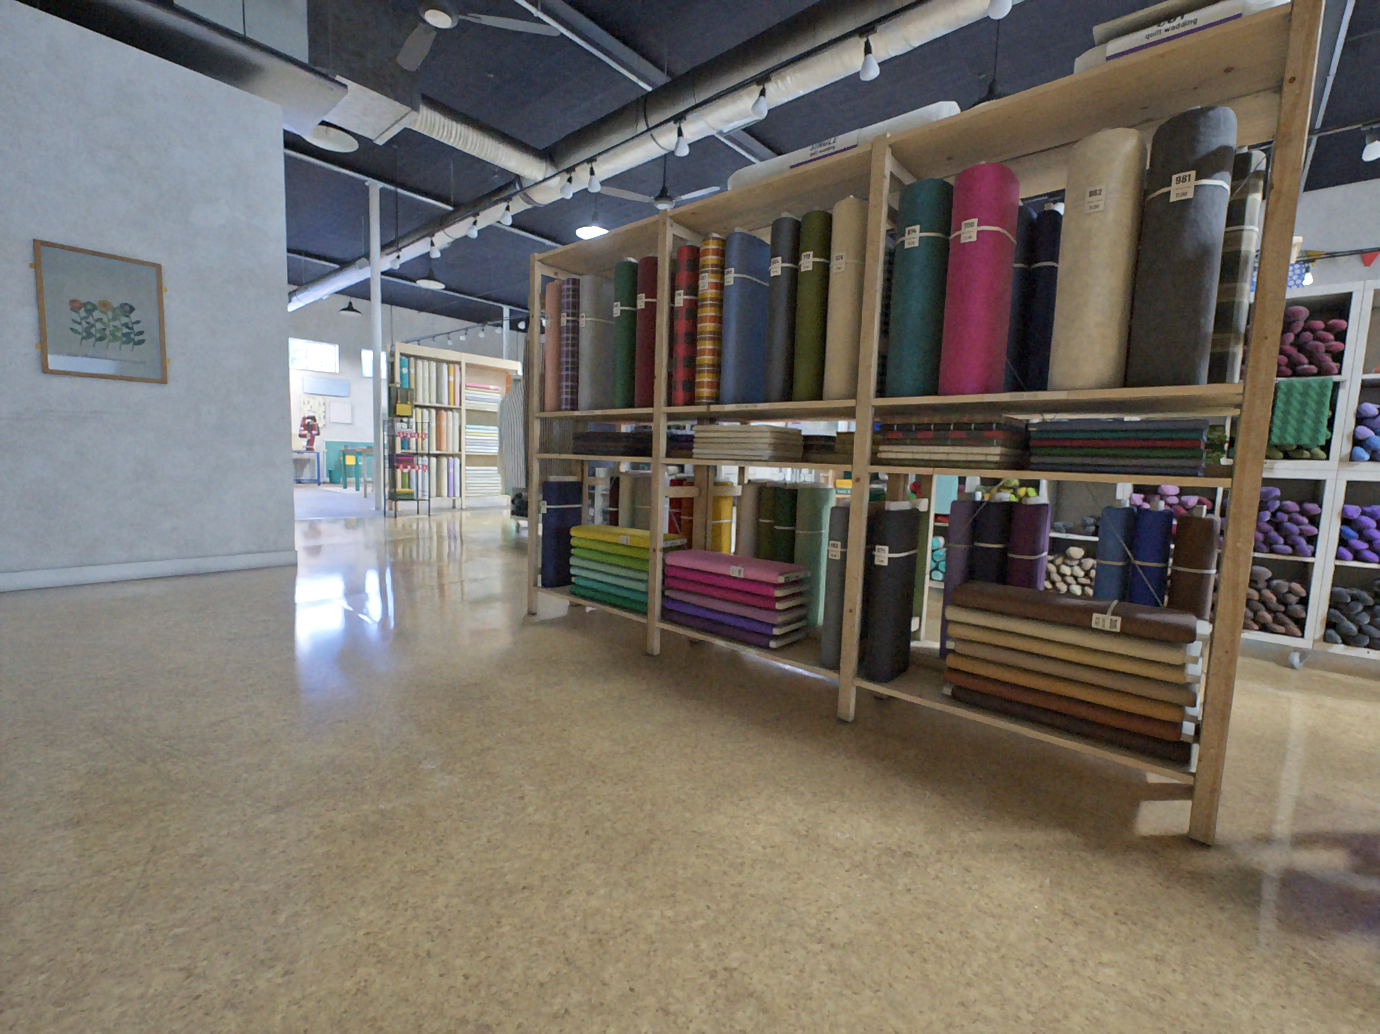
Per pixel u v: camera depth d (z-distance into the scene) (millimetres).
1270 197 1222
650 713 1935
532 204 6141
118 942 982
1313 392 2481
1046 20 4524
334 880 1140
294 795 1412
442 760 1595
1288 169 1203
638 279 2471
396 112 4362
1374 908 1166
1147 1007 931
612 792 1473
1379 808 1526
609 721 1866
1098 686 1506
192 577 3629
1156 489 3225
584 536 2796
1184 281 1344
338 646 2474
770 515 2527
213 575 3704
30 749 1575
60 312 3200
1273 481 2925
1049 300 1815
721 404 2221
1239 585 1283
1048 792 1545
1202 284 1339
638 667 2354
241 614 2884
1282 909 1154
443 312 14839
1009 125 1620
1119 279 1432
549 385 2913
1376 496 2707
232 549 3866
